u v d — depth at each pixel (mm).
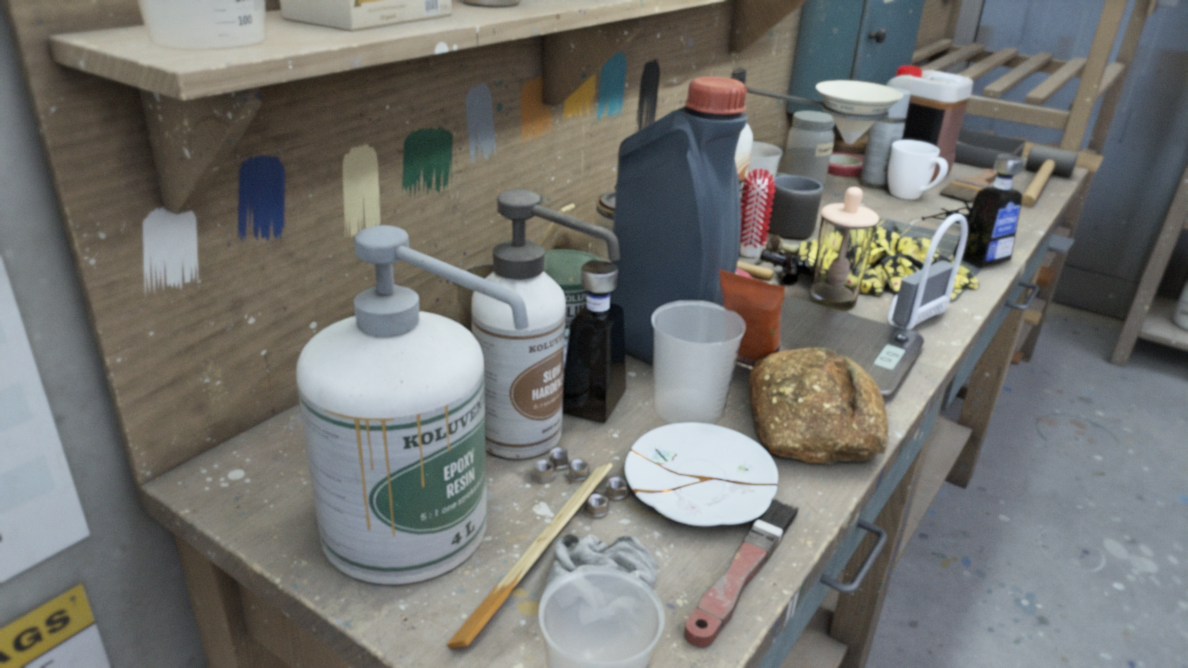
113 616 910
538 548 783
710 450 937
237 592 921
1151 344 3171
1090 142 2650
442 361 697
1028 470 2454
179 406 866
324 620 723
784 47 1794
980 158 1934
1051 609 1985
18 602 818
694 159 954
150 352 820
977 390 2236
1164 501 2356
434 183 1065
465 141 1087
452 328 745
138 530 902
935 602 1988
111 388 805
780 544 824
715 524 818
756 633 726
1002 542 2180
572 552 791
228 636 933
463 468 733
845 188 1775
